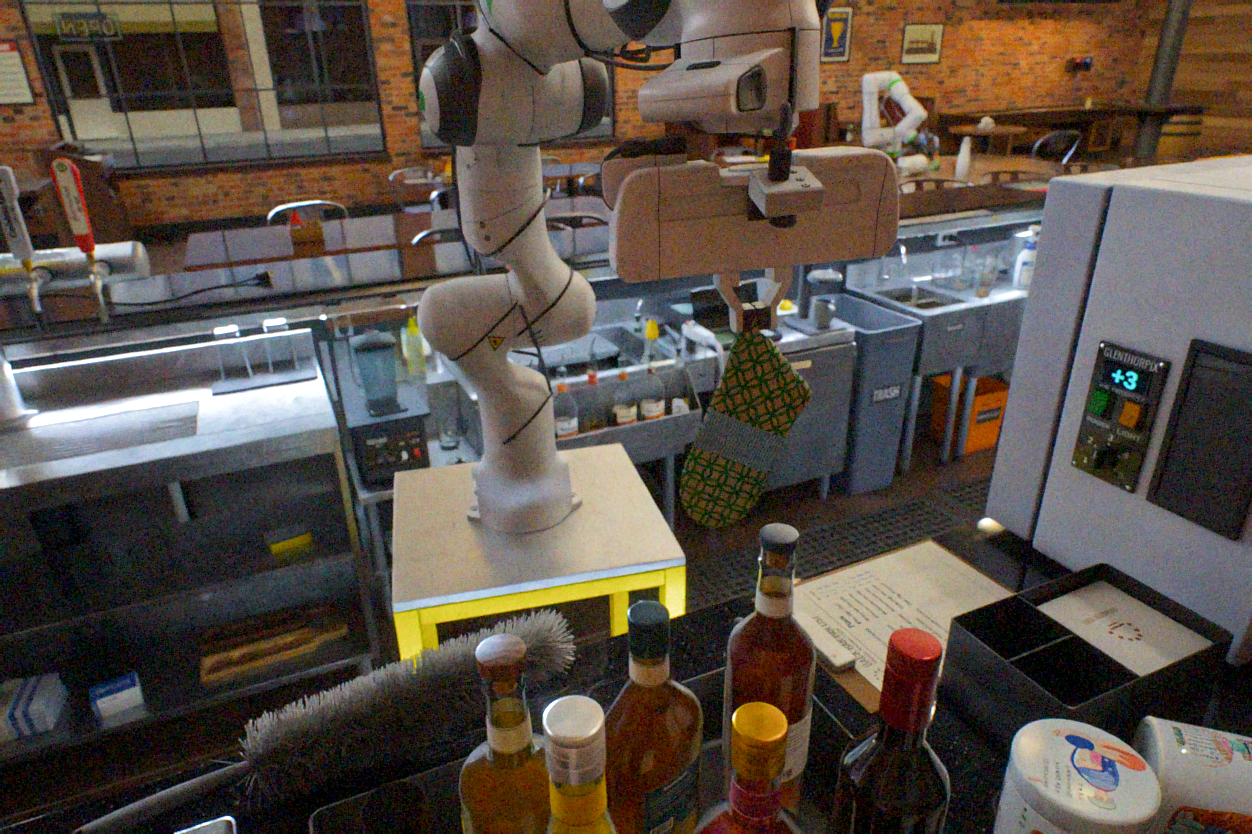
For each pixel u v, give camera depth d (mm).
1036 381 1063
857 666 930
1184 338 876
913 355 3221
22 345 2187
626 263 538
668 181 523
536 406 1179
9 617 1951
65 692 2186
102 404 2186
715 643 978
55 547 2298
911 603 1033
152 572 2111
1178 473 908
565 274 1126
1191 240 850
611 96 10797
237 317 2384
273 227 4490
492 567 1157
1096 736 683
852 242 555
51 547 2294
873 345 3108
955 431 3736
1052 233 1000
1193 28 13415
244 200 9348
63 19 8109
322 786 799
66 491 1816
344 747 781
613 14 561
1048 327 1031
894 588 1063
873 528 3167
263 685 2216
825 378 3059
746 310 572
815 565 2940
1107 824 609
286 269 2850
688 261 544
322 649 2338
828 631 987
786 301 3285
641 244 535
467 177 1012
